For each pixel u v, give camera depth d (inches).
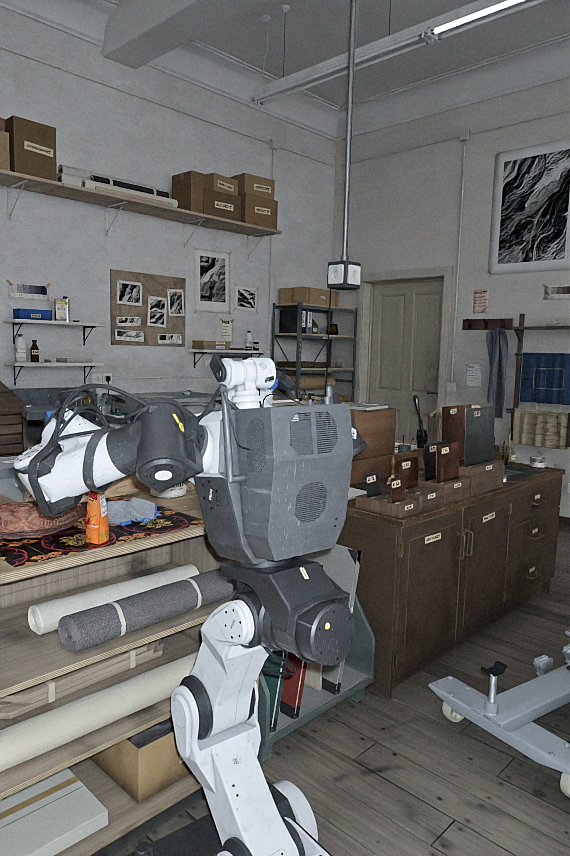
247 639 48.90
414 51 204.21
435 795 79.02
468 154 224.82
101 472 46.06
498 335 217.45
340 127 261.55
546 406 211.60
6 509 72.12
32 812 67.33
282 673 59.25
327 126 259.04
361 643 100.50
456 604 112.12
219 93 219.18
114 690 69.04
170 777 74.39
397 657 98.79
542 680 92.46
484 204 221.93
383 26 189.06
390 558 98.27
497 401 223.25
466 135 223.28
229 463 45.47
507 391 220.75
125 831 67.78
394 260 249.53
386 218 250.79
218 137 221.37
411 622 101.18
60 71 178.96
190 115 211.30
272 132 239.46
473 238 225.68
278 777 81.65
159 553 89.33
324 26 189.90
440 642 109.23
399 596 97.96
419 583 101.76
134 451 45.15
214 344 220.10
